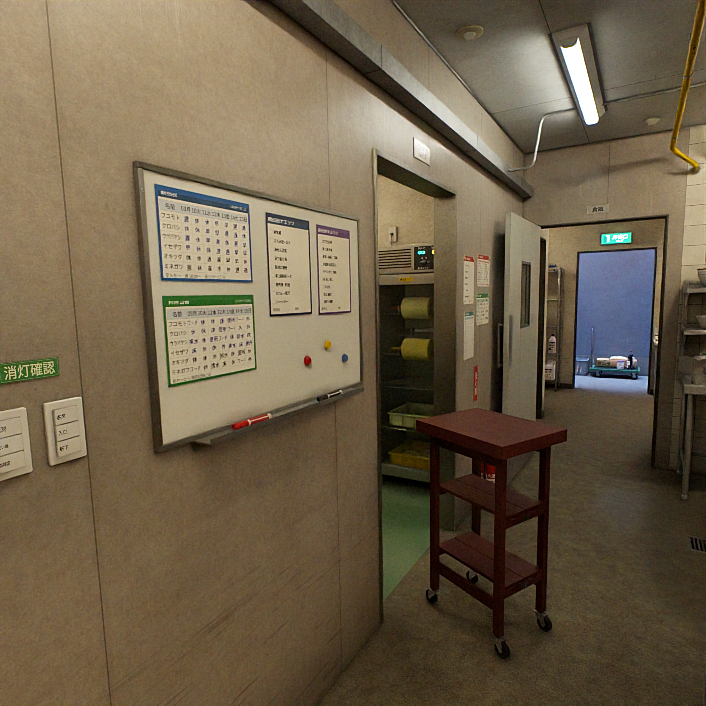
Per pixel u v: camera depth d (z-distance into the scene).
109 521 1.013
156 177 1.059
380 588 2.132
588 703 1.717
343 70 1.700
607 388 7.268
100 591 1.002
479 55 2.461
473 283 3.116
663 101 3.111
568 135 3.747
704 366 3.261
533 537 2.889
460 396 2.996
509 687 1.793
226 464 1.297
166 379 1.105
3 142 0.815
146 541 1.093
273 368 1.428
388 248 3.448
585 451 4.424
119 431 1.023
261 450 1.416
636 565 2.572
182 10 1.111
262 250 1.364
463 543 2.276
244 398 1.328
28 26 0.840
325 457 1.713
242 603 1.376
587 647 1.987
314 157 1.576
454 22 2.157
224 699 1.331
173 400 1.124
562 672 1.859
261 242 1.358
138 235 1.038
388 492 3.594
